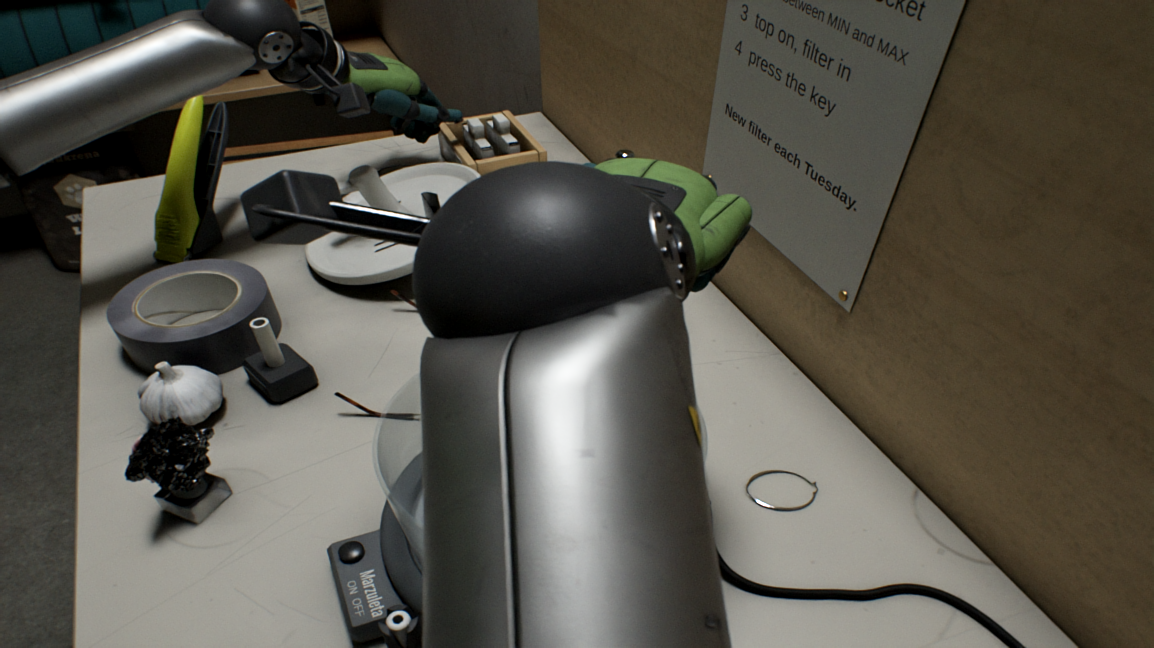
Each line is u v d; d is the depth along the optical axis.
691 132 0.705
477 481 0.173
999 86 0.404
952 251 0.469
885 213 0.509
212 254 0.801
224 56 0.645
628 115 0.811
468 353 0.196
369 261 0.745
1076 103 0.370
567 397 0.177
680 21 0.663
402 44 1.850
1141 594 0.424
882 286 0.536
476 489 0.172
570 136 0.981
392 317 0.720
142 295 0.675
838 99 0.515
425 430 0.195
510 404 0.178
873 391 0.583
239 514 0.555
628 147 0.836
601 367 0.182
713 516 0.549
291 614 0.496
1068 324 0.412
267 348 0.618
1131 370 0.388
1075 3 0.355
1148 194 0.353
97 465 0.591
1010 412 0.468
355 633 0.466
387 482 0.575
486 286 0.200
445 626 0.164
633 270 0.203
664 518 0.170
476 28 1.277
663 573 0.163
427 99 0.832
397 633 0.382
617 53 0.789
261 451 0.599
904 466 0.577
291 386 0.632
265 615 0.496
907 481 0.570
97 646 0.482
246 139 2.188
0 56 1.615
